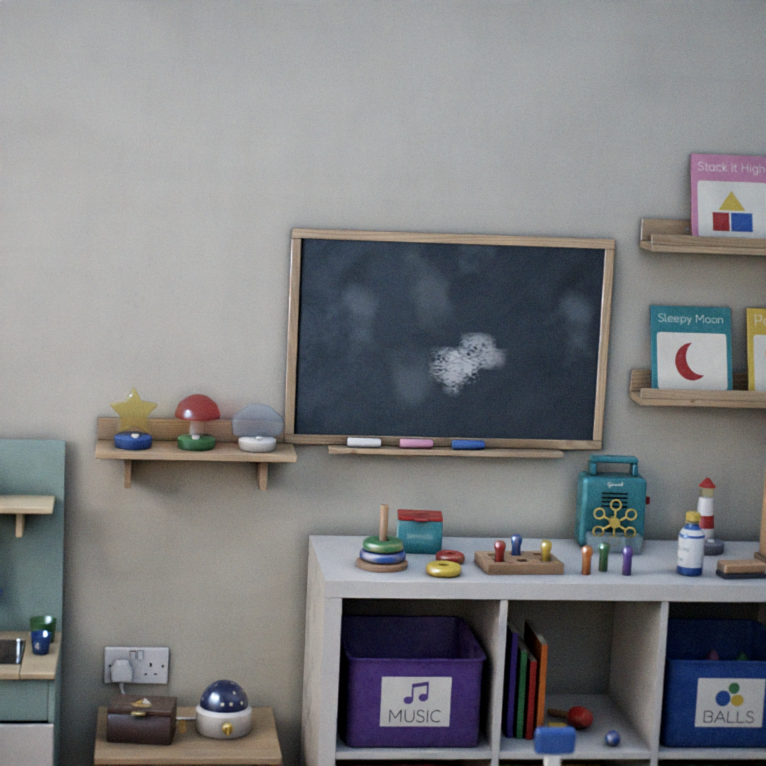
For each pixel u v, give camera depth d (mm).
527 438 4362
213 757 4039
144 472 4279
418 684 4029
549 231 4301
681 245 4232
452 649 4358
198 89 4153
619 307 4350
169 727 4089
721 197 4294
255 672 4388
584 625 4467
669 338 4341
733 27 4275
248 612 4362
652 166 4305
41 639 4086
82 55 4110
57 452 4213
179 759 4029
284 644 4385
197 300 4229
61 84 4115
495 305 4301
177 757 4030
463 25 4200
